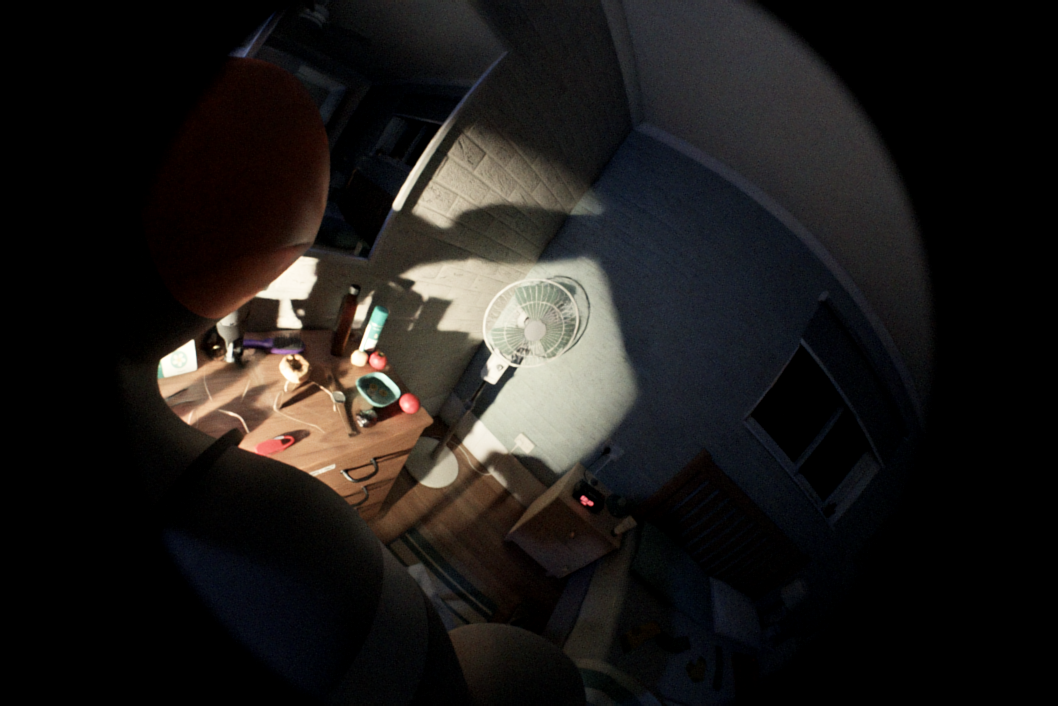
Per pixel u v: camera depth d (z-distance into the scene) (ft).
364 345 2.419
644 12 1.317
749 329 3.494
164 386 0.675
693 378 3.965
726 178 3.343
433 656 0.187
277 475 0.216
